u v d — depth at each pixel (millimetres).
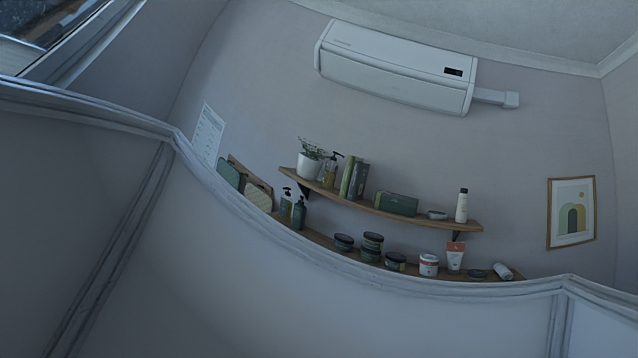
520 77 1278
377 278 151
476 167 864
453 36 1262
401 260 394
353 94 905
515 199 794
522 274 505
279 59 832
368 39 935
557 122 1135
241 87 614
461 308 150
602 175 953
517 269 526
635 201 735
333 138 729
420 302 142
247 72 683
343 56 858
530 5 1047
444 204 705
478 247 589
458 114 985
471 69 1012
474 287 200
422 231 586
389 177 714
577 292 161
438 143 894
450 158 862
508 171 886
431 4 1090
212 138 317
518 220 720
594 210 787
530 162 942
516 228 689
